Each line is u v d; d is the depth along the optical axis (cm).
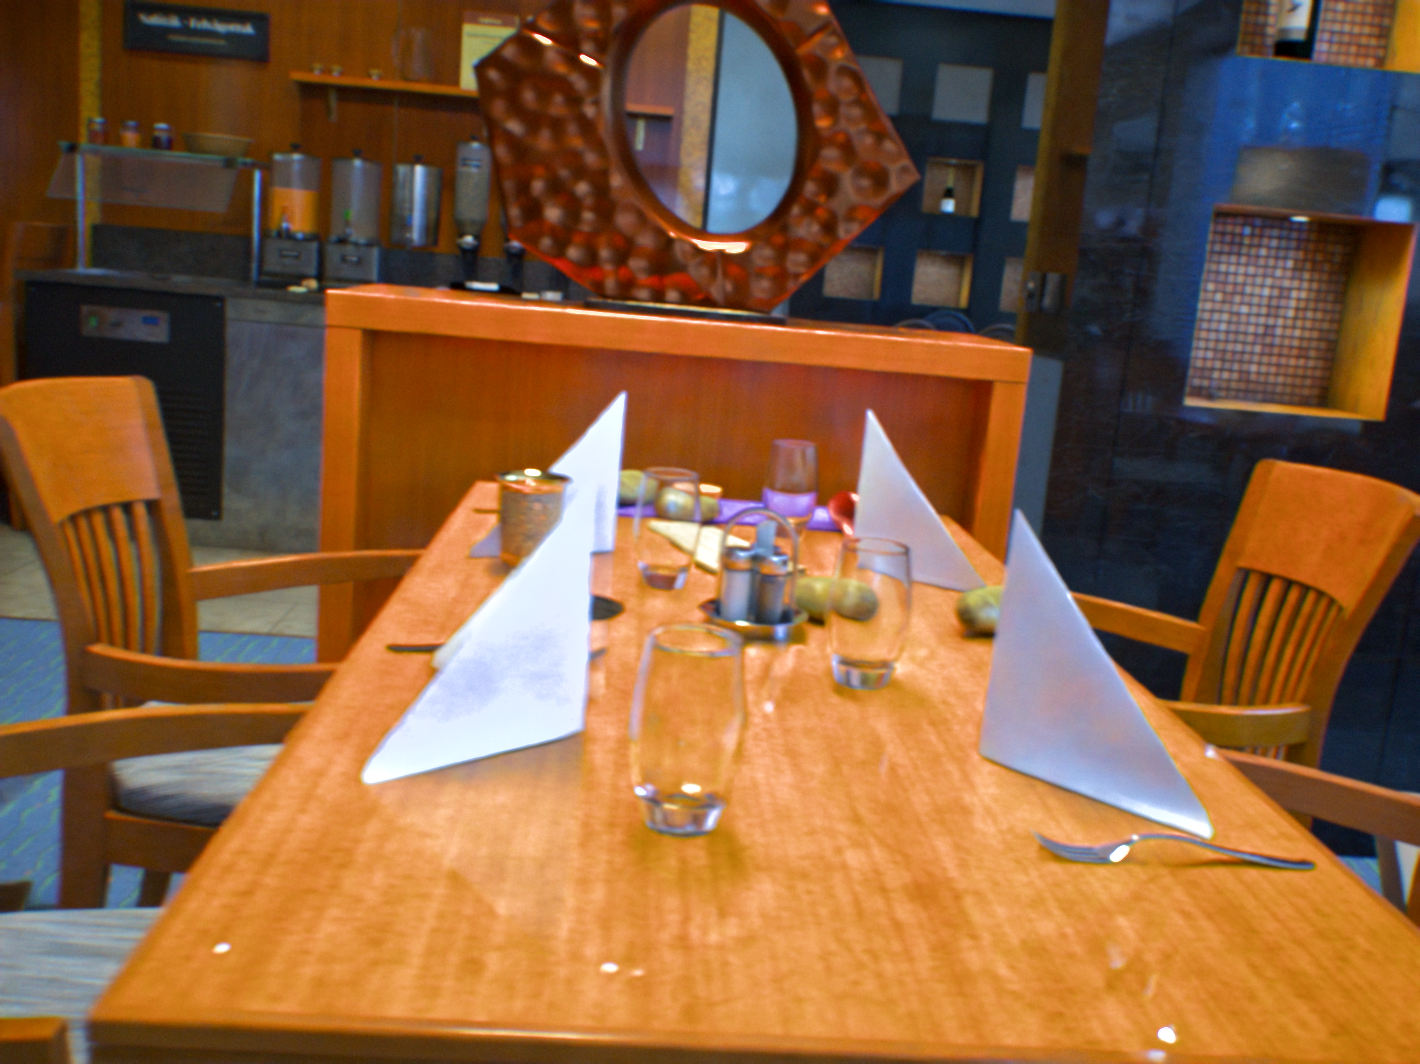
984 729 108.9
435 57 495.0
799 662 130.6
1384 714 273.4
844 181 217.0
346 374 210.8
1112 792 101.5
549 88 217.9
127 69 489.8
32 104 491.8
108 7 485.5
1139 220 251.9
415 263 500.2
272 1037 64.6
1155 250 253.2
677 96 502.3
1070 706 103.8
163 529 183.5
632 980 71.1
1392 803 138.2
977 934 79.4
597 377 224.4
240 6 487.9
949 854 90.1
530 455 226.2
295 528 462.5
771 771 102.0
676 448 227.4
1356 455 262.9
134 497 179.1
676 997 69.9
